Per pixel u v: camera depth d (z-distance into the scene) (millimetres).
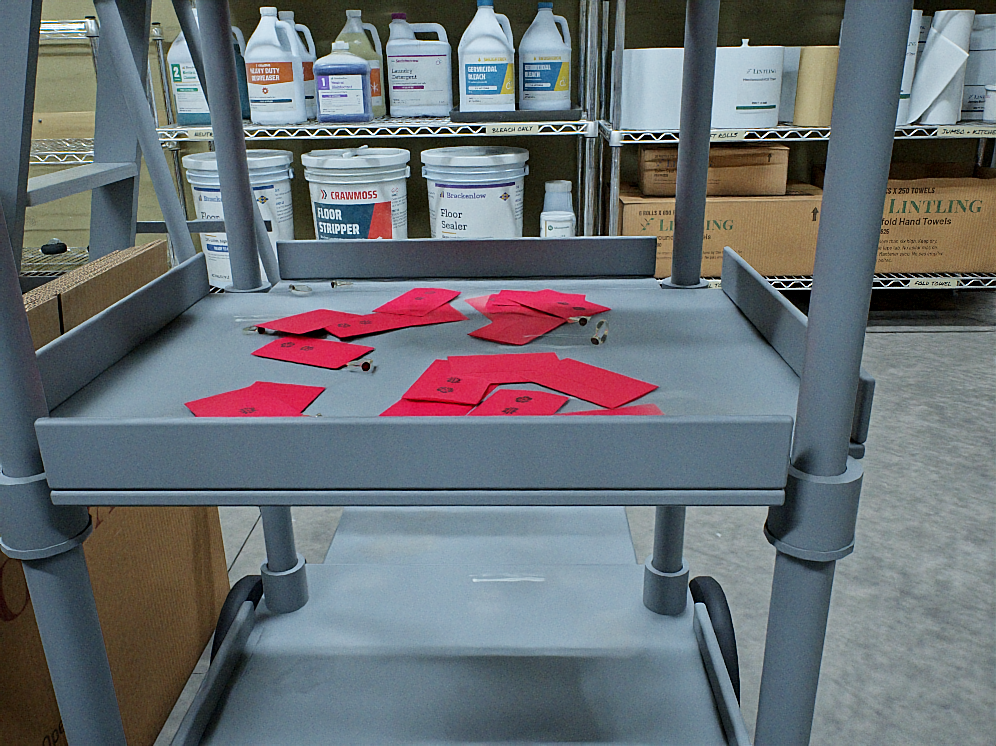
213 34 733
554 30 2385
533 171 2736
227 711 795
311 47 2484
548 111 2229
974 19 2280
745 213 2308
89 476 430
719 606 916
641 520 1473
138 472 428
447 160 2284
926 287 2335
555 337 658
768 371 579
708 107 744
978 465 1645
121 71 1088
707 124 750
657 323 687
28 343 437
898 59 364
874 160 378
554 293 764
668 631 894
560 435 413
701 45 724
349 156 2326
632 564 1040
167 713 1045
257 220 1456
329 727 774
